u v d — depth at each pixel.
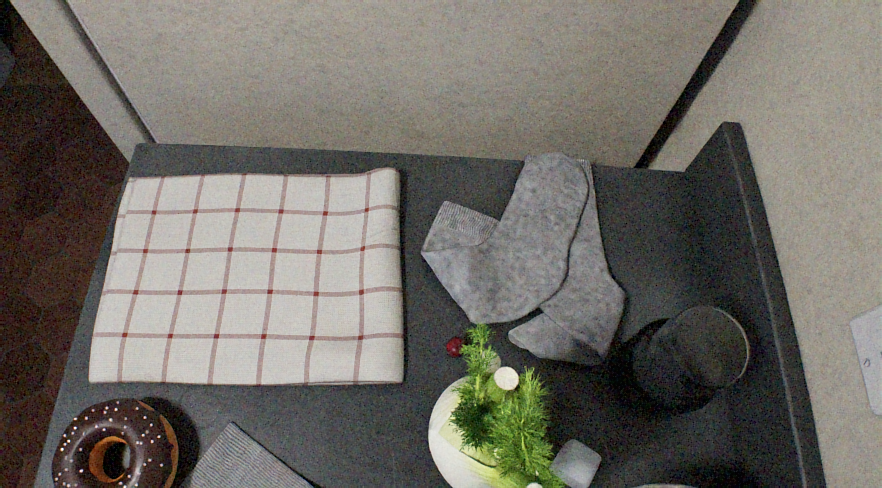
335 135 0.658
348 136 0.658
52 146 1.676
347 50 0.530
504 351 0.488
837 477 0.348
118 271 0.500
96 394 0.456
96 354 0.464
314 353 0.470
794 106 0.425
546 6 0.470
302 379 0.464
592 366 0.483
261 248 0.519
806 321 0.399
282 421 0.453
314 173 0.567
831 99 0.380
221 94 0.595
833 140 0.378
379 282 0.496
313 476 0.434
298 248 0.521
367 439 0.449
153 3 0.479
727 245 0.487
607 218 0.553
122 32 0.511
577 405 0.467
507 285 0.507
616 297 0.496
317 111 0.618
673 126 0.658
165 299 0.493
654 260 0.533
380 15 0.489
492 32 0.501
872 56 0.338
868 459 0.323
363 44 0.522
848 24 0.361
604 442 0.453
